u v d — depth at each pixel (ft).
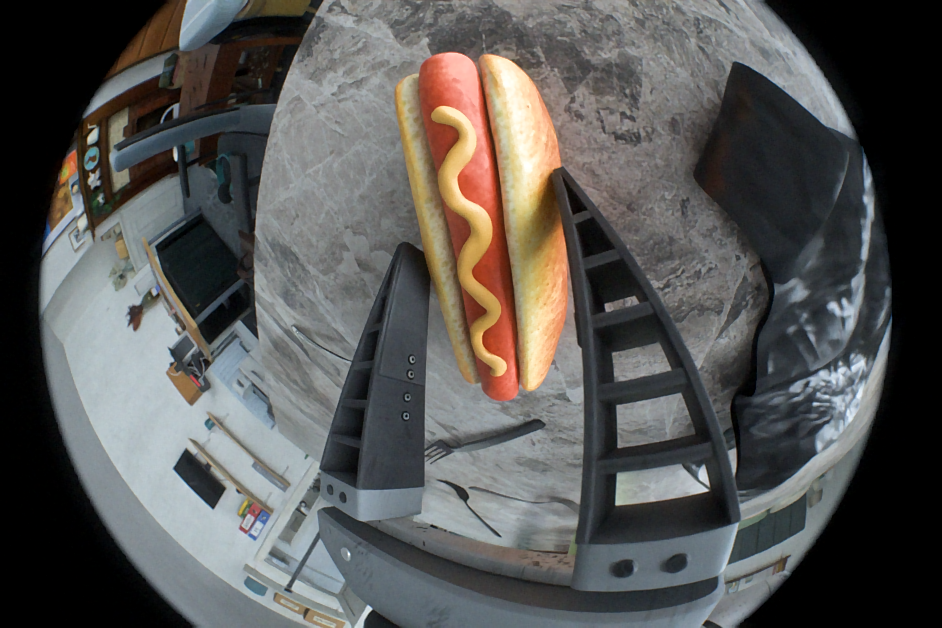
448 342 0.649
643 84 0.235
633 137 0.289
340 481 0.260
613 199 0.354
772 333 0.311
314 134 0.436
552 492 1.074
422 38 0.283
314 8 1.907
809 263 0.188
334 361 0.927
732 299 0.346
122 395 3.080
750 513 0.938
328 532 0.230
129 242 3.980
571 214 0.228
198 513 3.268
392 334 0.331
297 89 0.377
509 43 0.262
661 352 0.468
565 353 0.554
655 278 0.395
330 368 0.978
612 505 0.165
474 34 0.264
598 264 0.193
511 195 0.265
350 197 0.502
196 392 5.045
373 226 0.526
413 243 0.520
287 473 5.970
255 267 0.786
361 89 0.360
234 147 2.019
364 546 0.193
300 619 2.686
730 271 0.324
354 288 0.653
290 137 0.452
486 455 0.979
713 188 0.237
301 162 0.484
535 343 0.378
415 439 0.317
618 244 0.187
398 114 0.247
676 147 0.268
